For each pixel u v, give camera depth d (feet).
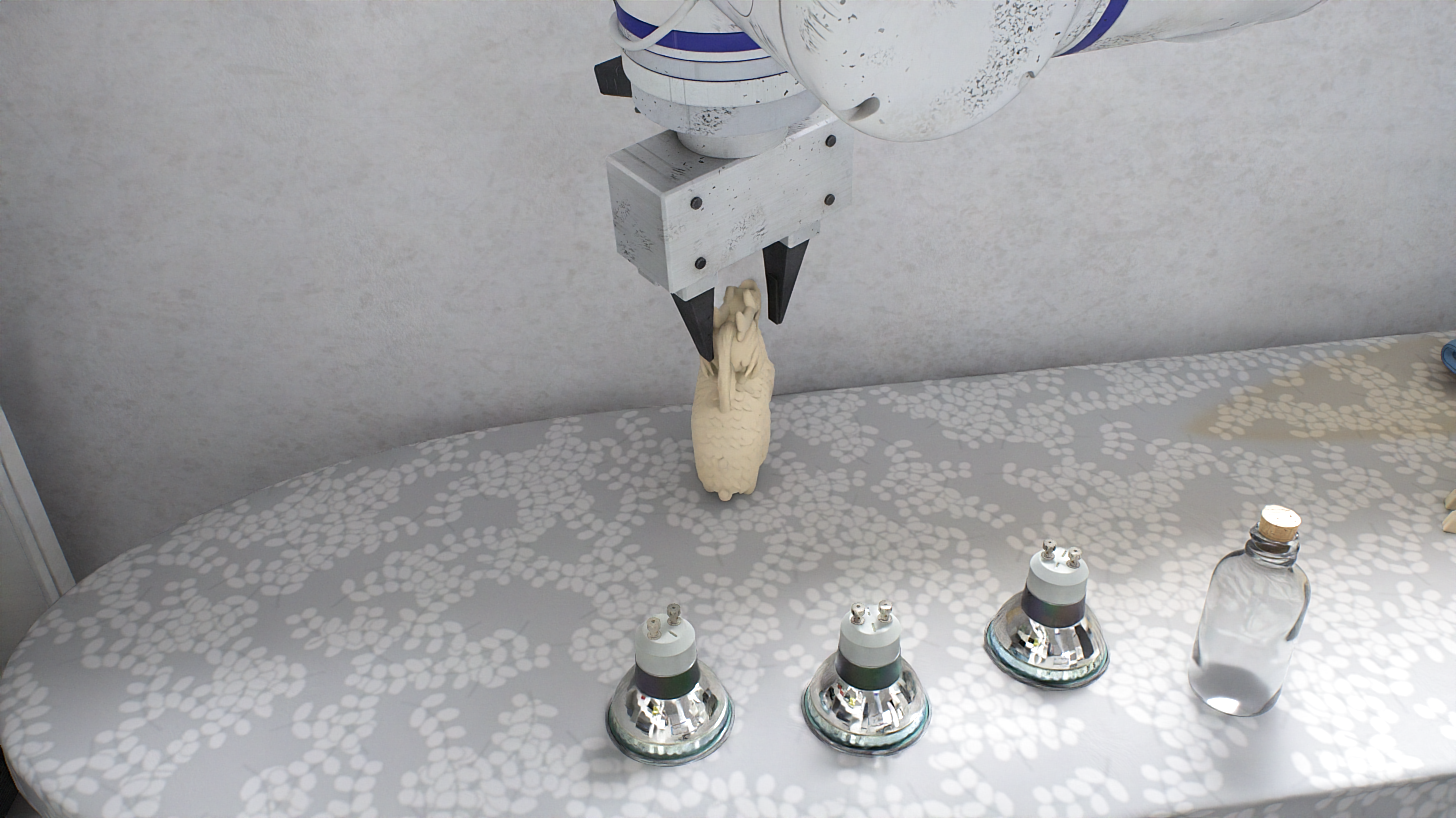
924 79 1.159
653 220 1.759
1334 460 2.246
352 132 2.197
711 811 1.581
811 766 1.643
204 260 2.289
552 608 1.944
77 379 2.385
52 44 2.043
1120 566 1.995
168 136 2.154
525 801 1.604
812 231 2.011
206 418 2.474
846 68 1.115
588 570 2.026
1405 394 2.443
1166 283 2.629
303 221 2.276
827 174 1.910
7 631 2.307
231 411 2.473
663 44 1.590
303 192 2.245
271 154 2.198
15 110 2.093
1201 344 2.733
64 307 2.300
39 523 2.264
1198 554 2.017
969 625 1.881
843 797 1.595
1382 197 2.588
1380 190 2.578
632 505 2.185
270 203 2.248
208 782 1.639
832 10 1.075
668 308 2.488
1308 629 1.851
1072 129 2.398
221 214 2.246
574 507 2.185
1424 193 2.598
